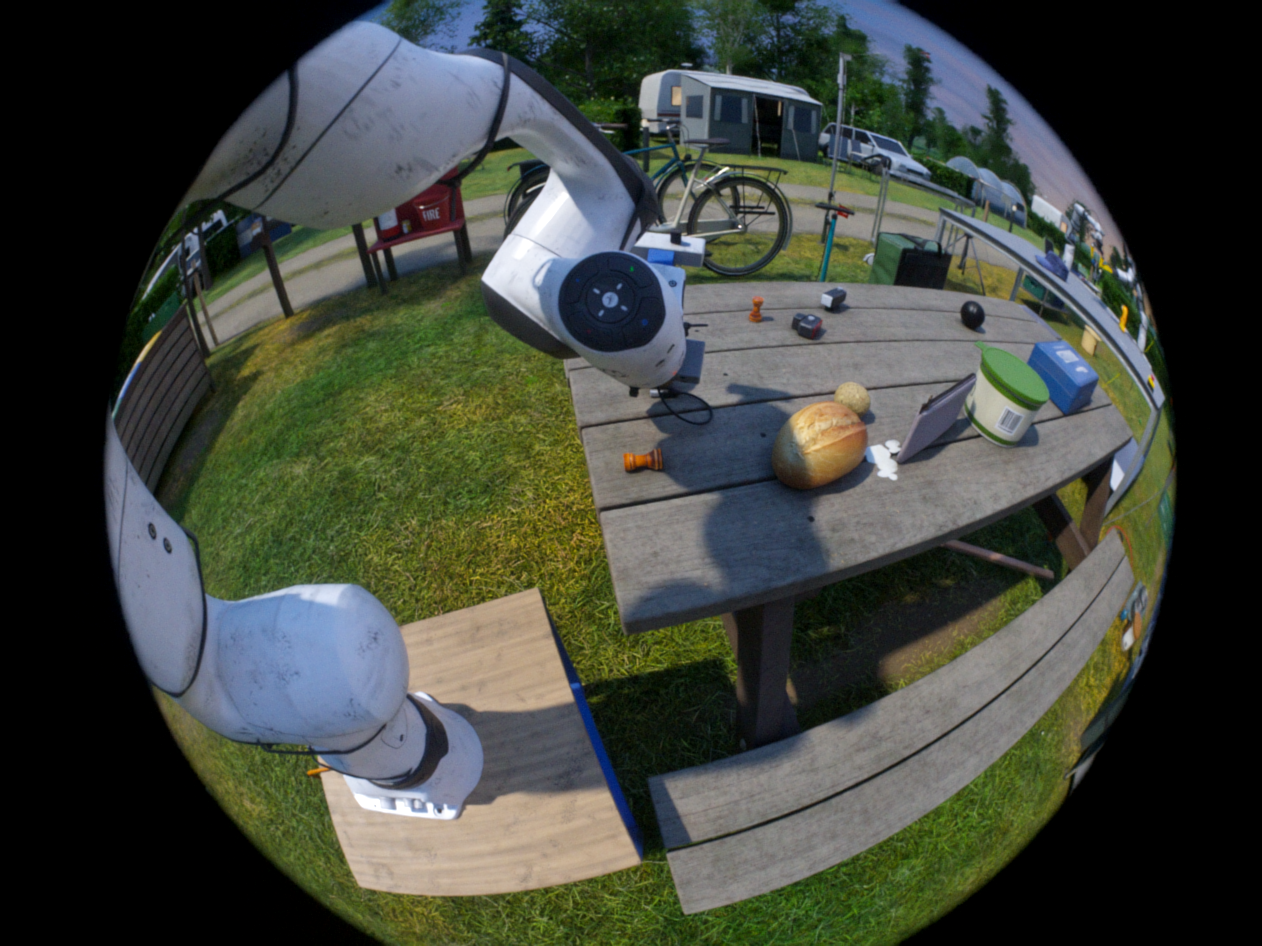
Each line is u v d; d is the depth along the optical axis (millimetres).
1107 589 622
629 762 900
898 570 1216
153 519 99
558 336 323
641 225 332
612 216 307
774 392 643
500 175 6914
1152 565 939
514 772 448
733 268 2675
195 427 1884
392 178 141
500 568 1278
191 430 1866
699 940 542
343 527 1369
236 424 1848
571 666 839
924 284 1227
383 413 1815
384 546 1318
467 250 3048
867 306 887
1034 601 1082
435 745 363
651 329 280
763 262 2667
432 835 371
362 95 91
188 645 104
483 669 544
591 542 1345
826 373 683
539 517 1408
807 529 472
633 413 609
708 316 812
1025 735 756
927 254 1133
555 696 523
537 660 557
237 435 1765
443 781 376
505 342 2188
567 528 1382
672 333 303
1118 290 3306
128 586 57
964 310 844
